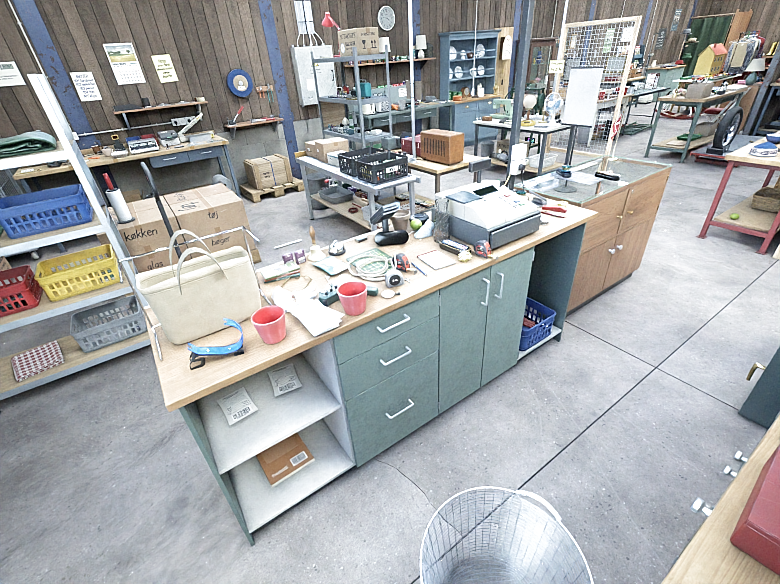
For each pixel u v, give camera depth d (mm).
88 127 4645
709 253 3421
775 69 6046
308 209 4732
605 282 2851
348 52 4116
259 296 1401
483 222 1694
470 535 1578
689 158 5982
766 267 3163
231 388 1696
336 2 5653
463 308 1733
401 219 1917
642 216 2747
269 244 4228
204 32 4914
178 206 3485
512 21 7619
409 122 7209
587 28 8921
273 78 5584
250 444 1440
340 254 1803
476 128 5774
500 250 1744
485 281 1746
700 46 11331
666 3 10278
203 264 1344
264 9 5176
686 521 1569
